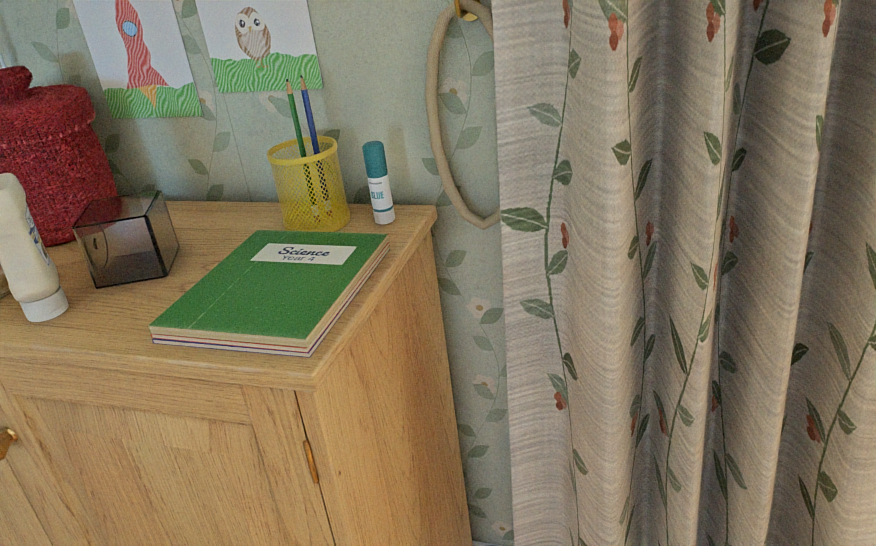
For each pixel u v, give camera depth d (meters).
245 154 0.955
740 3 0.618
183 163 0.994
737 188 0.733
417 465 0.888
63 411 0.758
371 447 0.746
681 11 0.632
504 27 0.684
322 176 0.810
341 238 0.778
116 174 1.042
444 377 0.981
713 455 0.904
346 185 0.930
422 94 0.836
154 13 0.891
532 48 0.704
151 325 0.659
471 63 0.800
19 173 0.854
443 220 0.910
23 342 0.698
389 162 0.894
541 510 1.004
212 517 0.760
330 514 0.693
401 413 0.827
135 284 0.782
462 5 0.742
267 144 0.936
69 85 0.939
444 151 0.839
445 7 0.779
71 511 0.849
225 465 0.709
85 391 0.719
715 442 0.891
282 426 0.652
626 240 0.673
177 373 0.642
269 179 0.963
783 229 0.632
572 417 0.875
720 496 0.898
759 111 0.664
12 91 0.864
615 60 0.578
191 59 0.909
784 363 0.676
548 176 0.771
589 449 0.814
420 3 0.785
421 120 0.853
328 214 0.830
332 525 0.701
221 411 0.668
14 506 0.880
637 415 0.870
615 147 0.612
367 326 0.723
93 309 0.742
